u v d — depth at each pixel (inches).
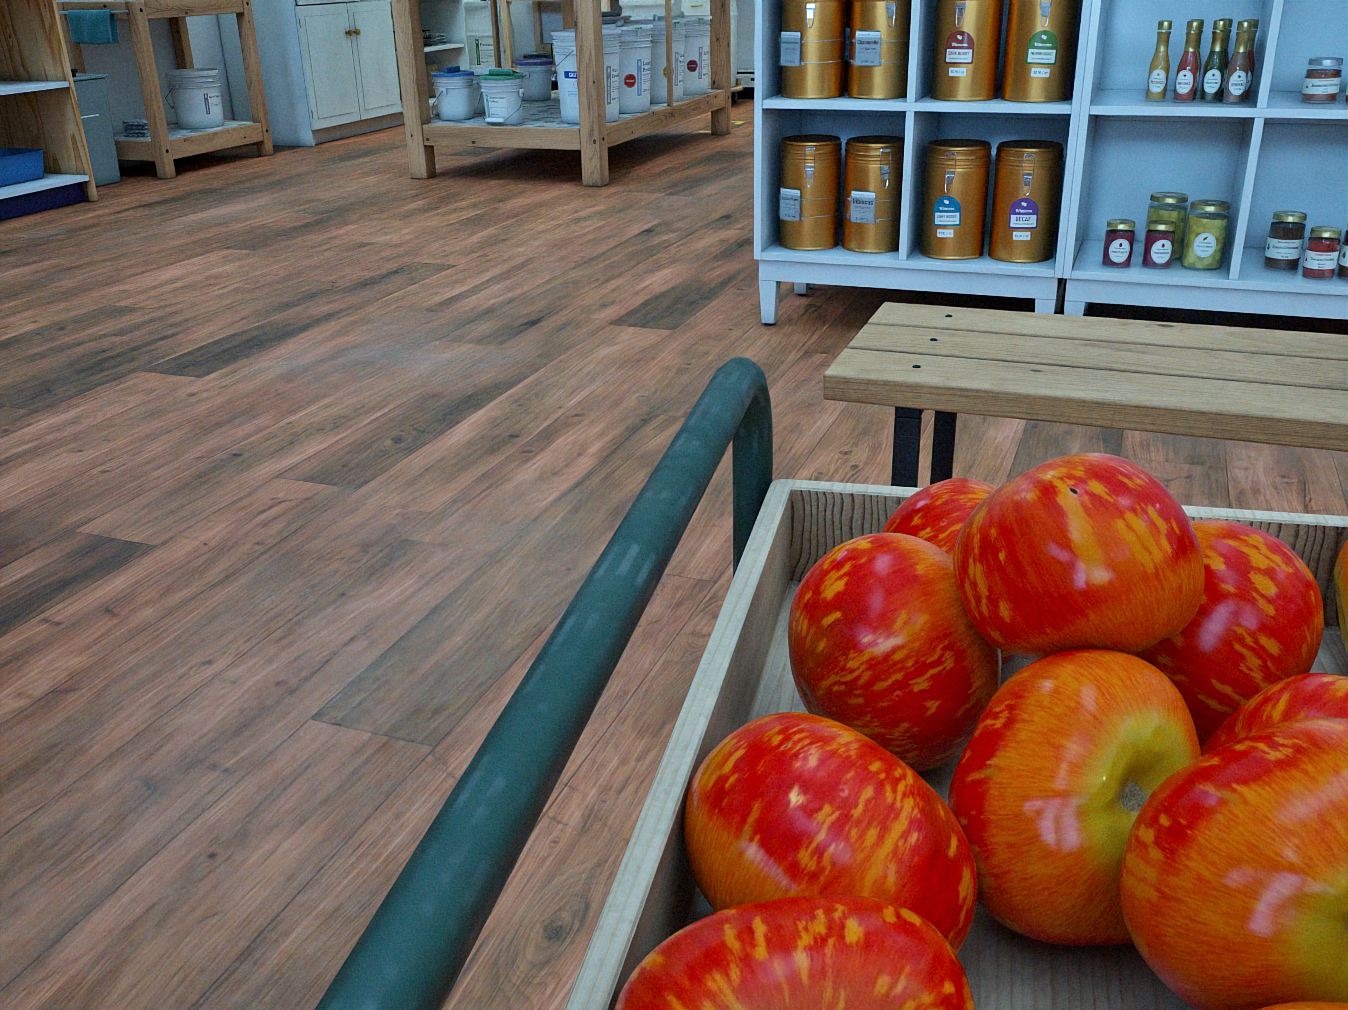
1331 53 112.88
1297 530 22.27
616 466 93.29
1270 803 12.15
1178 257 117.48
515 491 89.33
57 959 47.96
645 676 65.90
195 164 243.12
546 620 71.75
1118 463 16.42
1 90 187.45
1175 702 14.99
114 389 113.28
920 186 121.75
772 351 119.48
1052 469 16.54
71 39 222.77
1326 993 11.84
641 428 100.72
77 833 54.96
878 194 120.26
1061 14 108.26
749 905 12.38
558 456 95.45
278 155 252.12
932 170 117.24
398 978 8.86
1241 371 55.29
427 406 106.94
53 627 72.32
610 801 56.18
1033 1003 14.94
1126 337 60.51
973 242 118.78
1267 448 93.63
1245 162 108.25
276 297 143.52
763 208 123.20
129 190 216.07
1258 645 17.57
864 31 114.70
